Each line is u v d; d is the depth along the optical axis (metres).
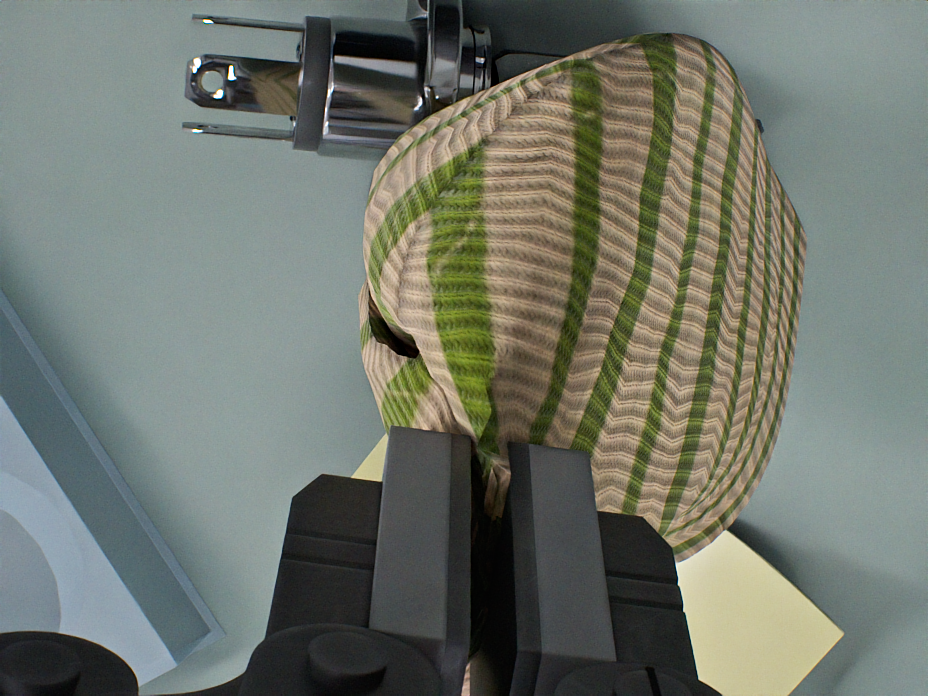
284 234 0.334
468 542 0.140
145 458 0.347
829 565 0.333
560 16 0.318
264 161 0.331
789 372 0.254
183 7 0.327
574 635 0.129
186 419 0.344
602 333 0.173
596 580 0.137
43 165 0.337
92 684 0.113
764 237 0.226
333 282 0.334
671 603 0.144
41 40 0.332
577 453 0.158
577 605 0.133
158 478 0.348
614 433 0.180
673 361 0.191
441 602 0.131
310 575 0.140
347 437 0.341
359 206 0.330
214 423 0.344
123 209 0.337
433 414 0.164
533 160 0.168
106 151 0.335
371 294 0.179
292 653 0.120
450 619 0.129
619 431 0.181
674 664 0.136
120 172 0.335
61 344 0.345
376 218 0.175
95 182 0.336
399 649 0.123
